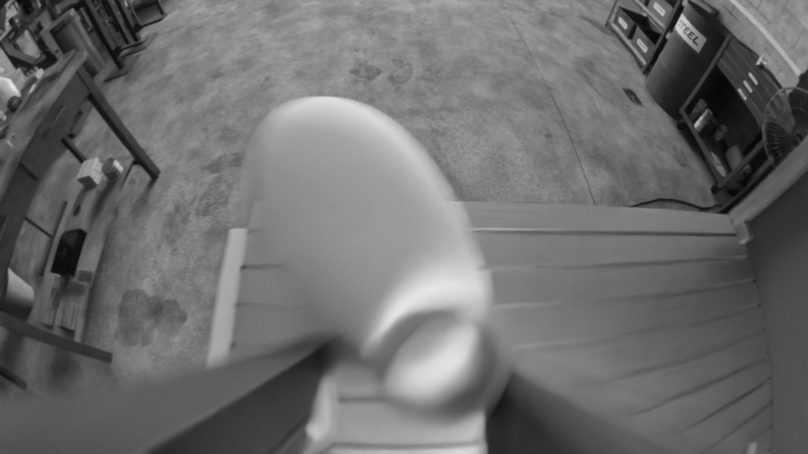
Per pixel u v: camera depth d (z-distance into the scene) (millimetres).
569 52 2136
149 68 2203
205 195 1571
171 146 1744
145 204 1564
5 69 720
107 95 2105
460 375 80
